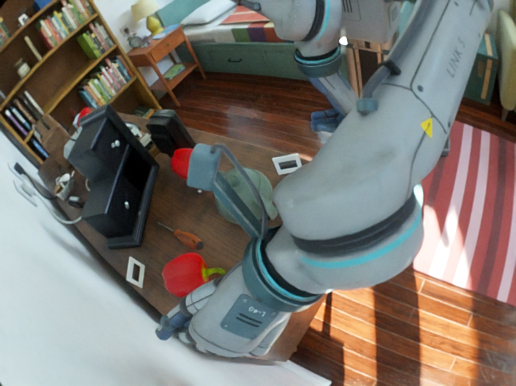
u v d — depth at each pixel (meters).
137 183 0.698
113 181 0.577
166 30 1.999
